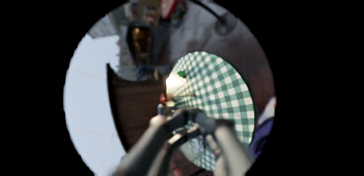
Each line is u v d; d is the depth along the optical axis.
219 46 0.881
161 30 2.827
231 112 0.150
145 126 1.728
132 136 1.621
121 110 1.456
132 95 1.516
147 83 1.599
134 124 1.612
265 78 0.394
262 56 0.363
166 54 3.509
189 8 1.141
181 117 0.070
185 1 1.134
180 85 0.417
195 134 0.087
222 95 0.174
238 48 0.612
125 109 1.490
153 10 1.142
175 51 2.457
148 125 1.756
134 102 1.553
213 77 0.196
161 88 1.760
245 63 0.588
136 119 1.618
